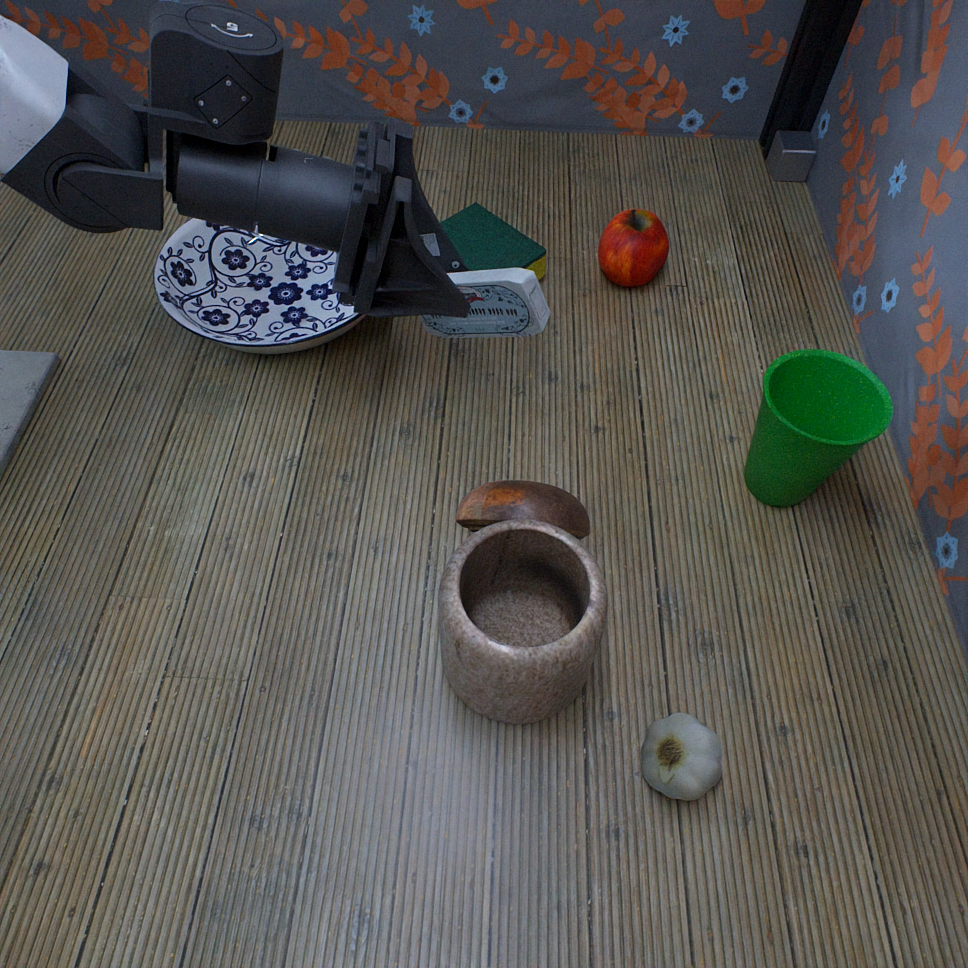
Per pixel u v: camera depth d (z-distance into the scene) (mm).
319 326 656
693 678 492
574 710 478
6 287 695
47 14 780
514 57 793
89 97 435
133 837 432
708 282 715
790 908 417
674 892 421
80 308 681
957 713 481
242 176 458
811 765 461
